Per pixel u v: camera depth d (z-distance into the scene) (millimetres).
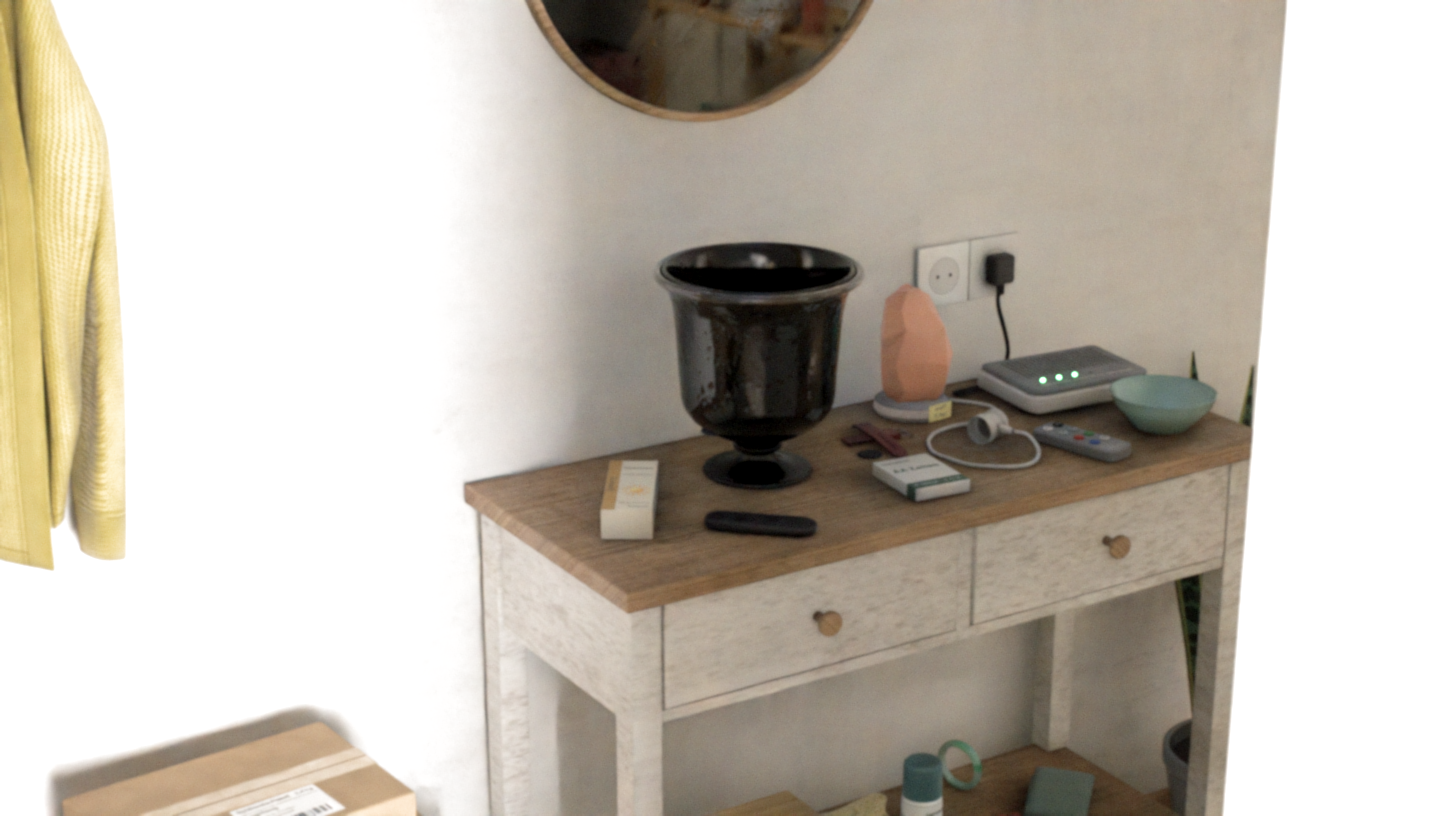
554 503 2727
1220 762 3101
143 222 2496
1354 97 1001
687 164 2846
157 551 2611
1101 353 3155
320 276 2625
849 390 3080
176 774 2561
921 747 3331
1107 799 3250
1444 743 1022
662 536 2632
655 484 2691
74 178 2282
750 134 2884
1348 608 1057
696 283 2819
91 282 2353
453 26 2628
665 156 2826
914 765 2948
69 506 2540
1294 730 1101
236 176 2538
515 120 2703
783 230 2951
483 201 2710
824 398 2747
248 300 2586
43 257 2305
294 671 2747
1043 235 3187
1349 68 1001
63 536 2546
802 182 2946
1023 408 3029
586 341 2839
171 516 2608
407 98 2622
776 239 2949
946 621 2762
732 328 2671
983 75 3055
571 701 2976
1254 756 1128
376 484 2737
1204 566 2984
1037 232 3180
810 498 2744
